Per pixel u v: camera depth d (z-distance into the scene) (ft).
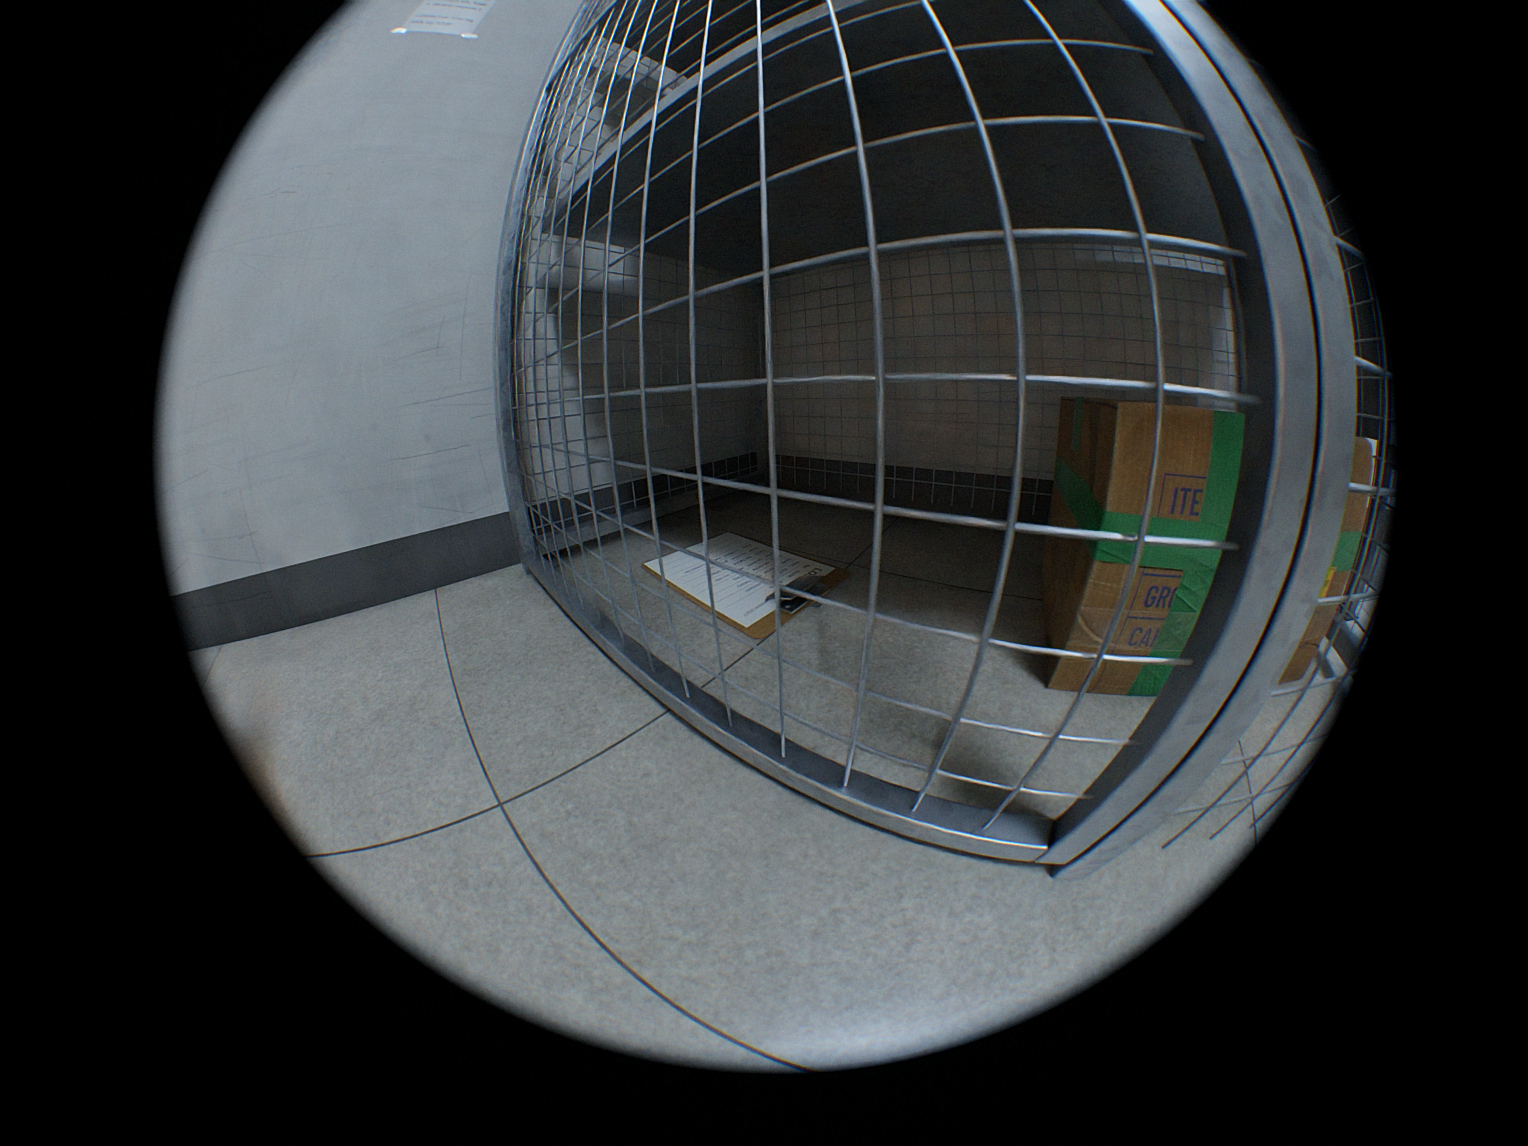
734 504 3.188
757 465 3.569
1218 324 1.029
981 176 1.203
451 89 0.791
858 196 1.591
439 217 1.173
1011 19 0.293
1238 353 0.924
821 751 0.782
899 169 1.284
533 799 0.487
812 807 0.593
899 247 0.364
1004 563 0.335
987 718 0.784
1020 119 0.226
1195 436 0.501
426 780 0.362
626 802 0.568
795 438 3.425
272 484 0.498
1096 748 0.498
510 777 0.529
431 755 0.458
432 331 1.336
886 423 2.860
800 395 3.317
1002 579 0.339
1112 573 0.690
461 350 1.510
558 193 0.943
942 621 1.348
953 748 0.709
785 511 2.959
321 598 0.712
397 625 0.974
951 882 0.299
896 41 0.522
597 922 0.194
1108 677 0.672
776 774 0.612
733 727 0.720
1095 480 0.825
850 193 1.565
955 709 0.859
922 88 0.718
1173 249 1.084
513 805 0.441
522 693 0.881
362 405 1.026
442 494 1.478
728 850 0.464
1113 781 0.204
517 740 0.673
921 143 1.051
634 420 2.600
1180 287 1.199
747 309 3.518
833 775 0.563
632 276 2.252
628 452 2.577
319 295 0.651
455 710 0.684
